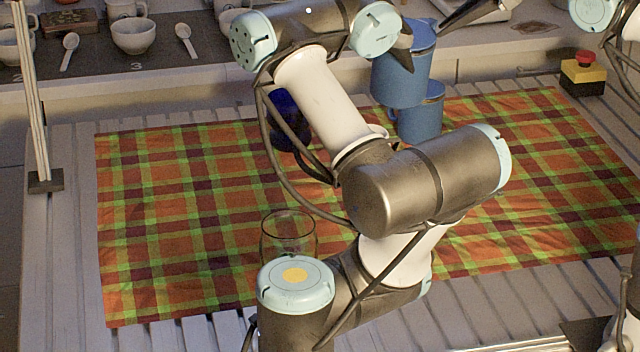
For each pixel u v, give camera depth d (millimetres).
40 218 1713
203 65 2197
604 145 1917
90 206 1744
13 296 2363
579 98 2085
